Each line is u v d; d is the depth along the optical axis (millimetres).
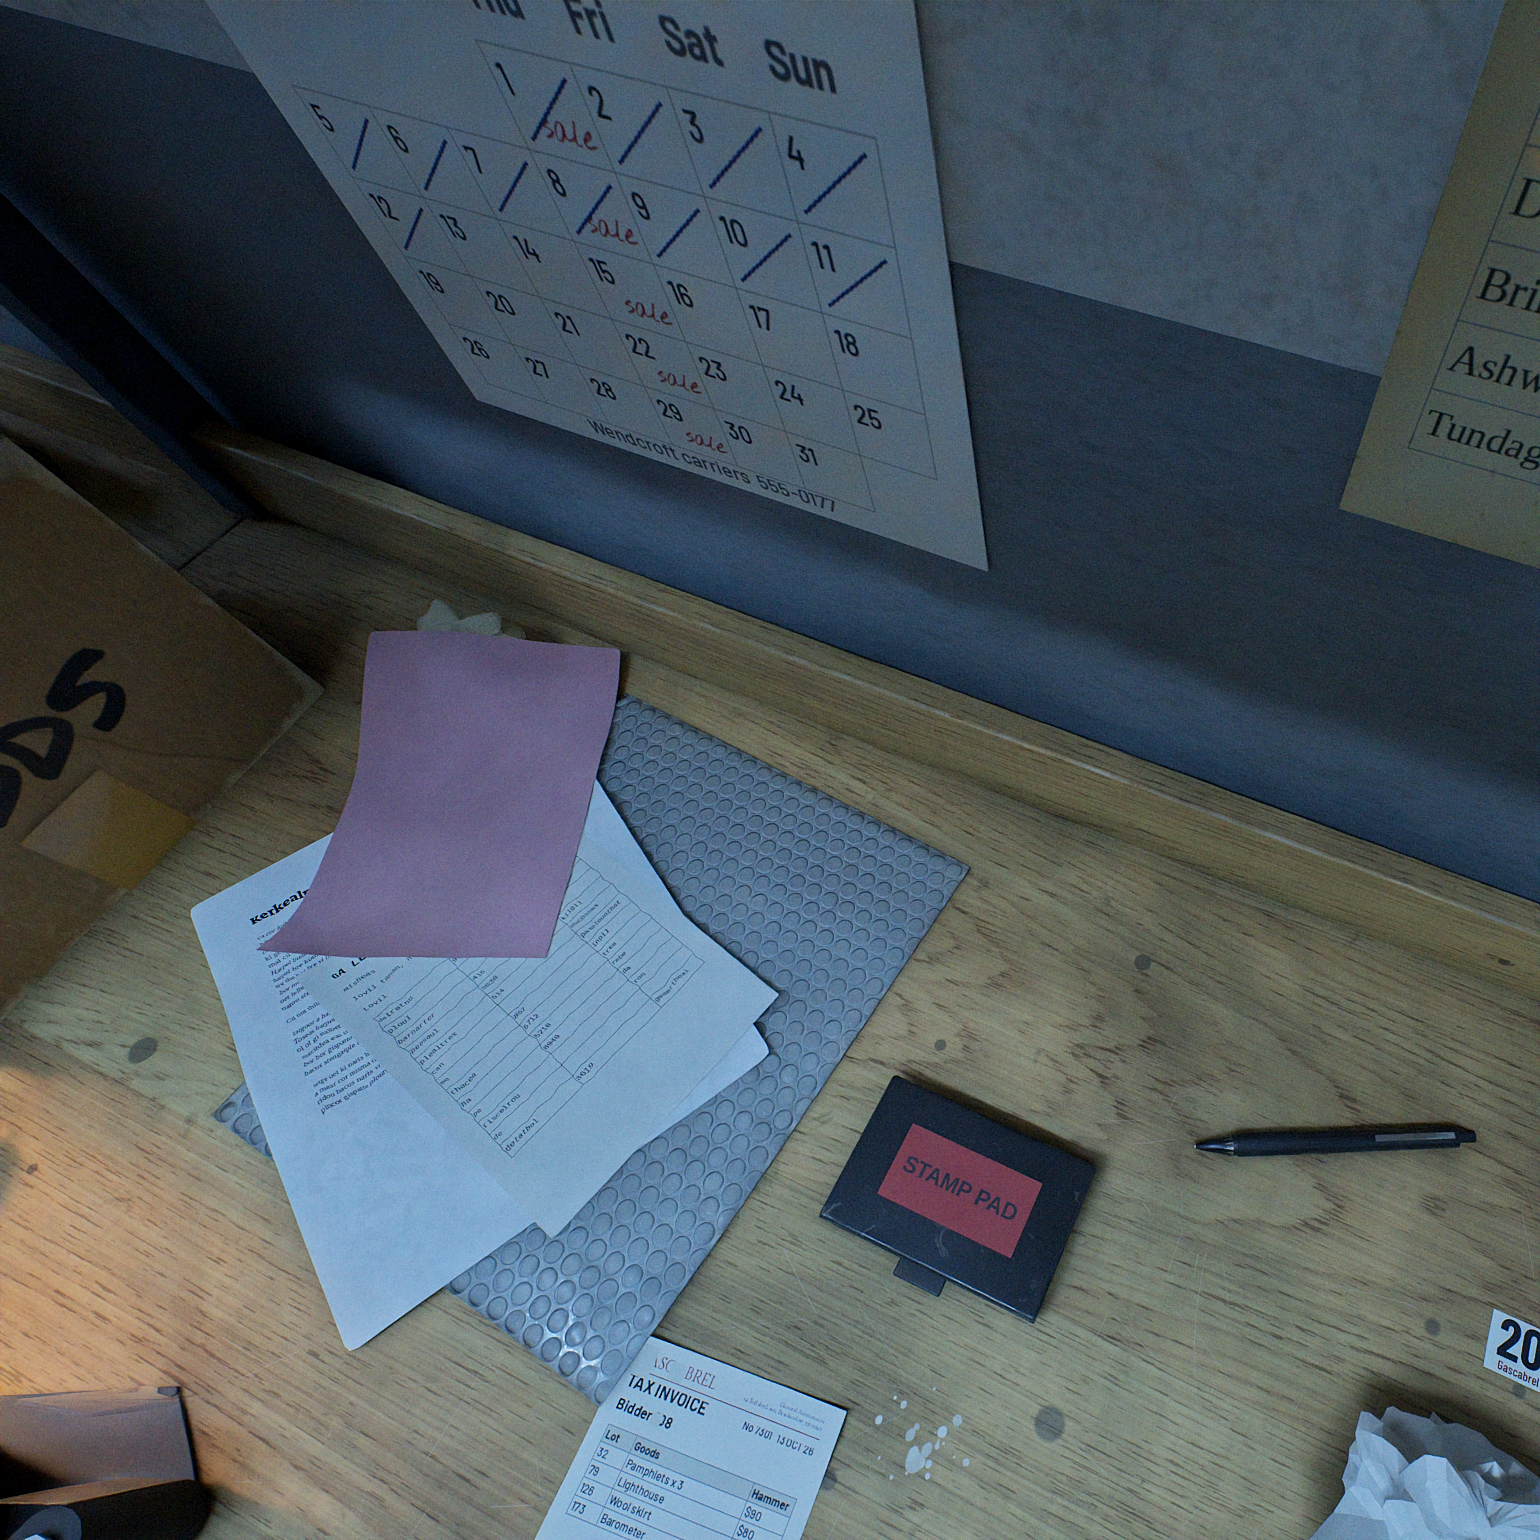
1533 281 226
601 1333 403
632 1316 401
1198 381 290
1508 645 328
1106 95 232
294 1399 390
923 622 474
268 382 546
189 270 477
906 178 270
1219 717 438
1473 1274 419
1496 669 340
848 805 535
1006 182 261
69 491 427
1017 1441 386
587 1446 383
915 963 488
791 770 546
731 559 499
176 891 503
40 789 452
